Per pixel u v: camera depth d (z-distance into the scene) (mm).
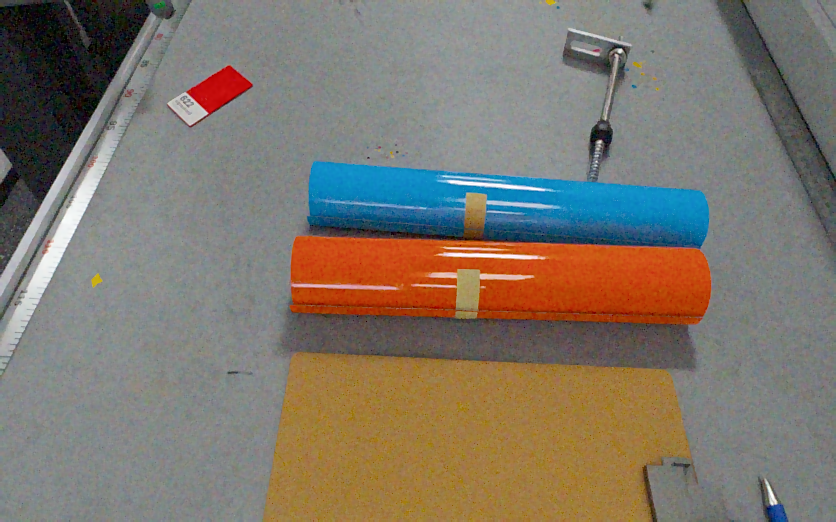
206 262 492
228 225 516
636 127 604
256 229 514
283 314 464
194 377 431
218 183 546
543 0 744
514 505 379
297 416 412
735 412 423
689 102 630
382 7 727
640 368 439
